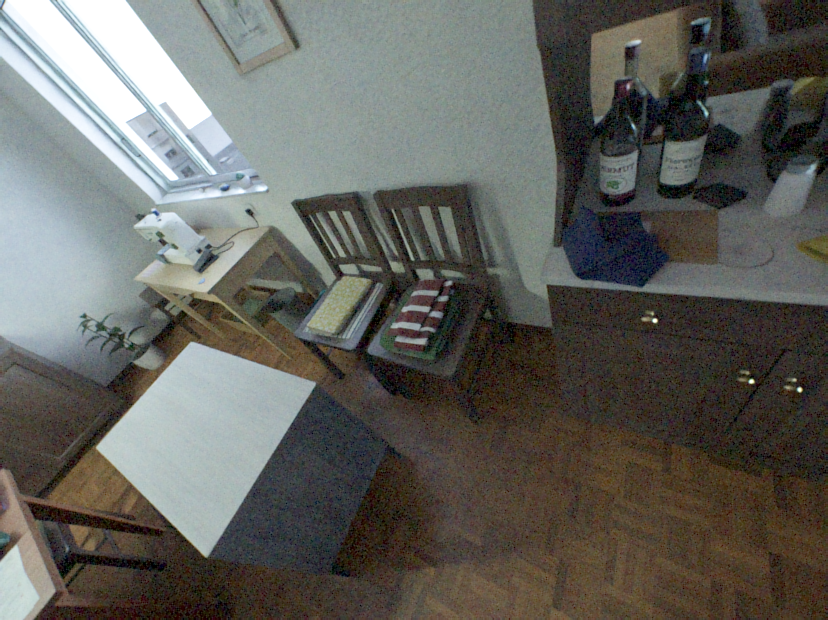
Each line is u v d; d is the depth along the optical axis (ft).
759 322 2.124
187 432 3.757
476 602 3.715
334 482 3.899
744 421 2.952
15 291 7.678
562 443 4.423
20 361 6.860
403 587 4.044
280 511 3.292
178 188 7.969
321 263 6.980
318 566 3.808
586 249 2.342
